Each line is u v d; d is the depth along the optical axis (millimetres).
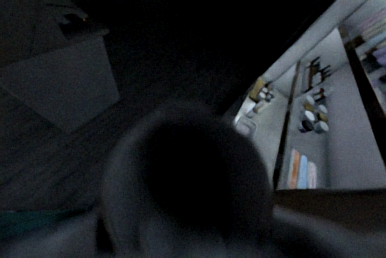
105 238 63
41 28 623
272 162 859
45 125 1165
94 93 1140
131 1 2445
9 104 1147
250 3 3821
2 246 631
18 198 925
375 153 474
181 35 2488
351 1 755
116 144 1285
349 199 273
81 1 2010
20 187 951
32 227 508
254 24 4059
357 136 561
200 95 1952
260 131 952
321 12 1155
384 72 643
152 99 1648
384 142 274
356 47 850
